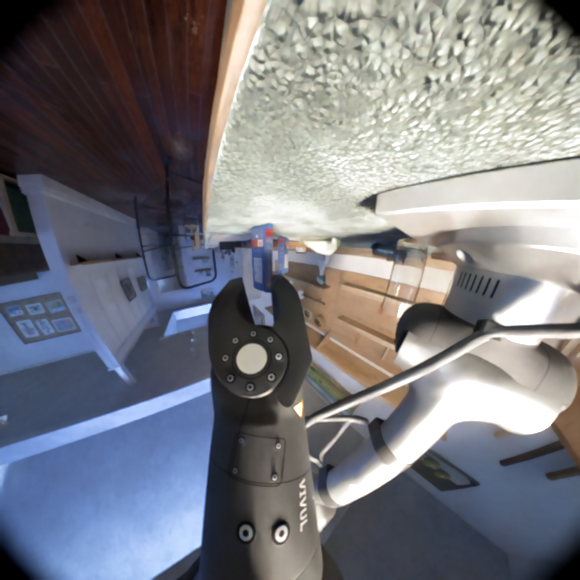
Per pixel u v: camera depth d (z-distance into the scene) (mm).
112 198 809
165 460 745
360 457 87
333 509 88
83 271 643
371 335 676
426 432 56
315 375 1306
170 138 456
